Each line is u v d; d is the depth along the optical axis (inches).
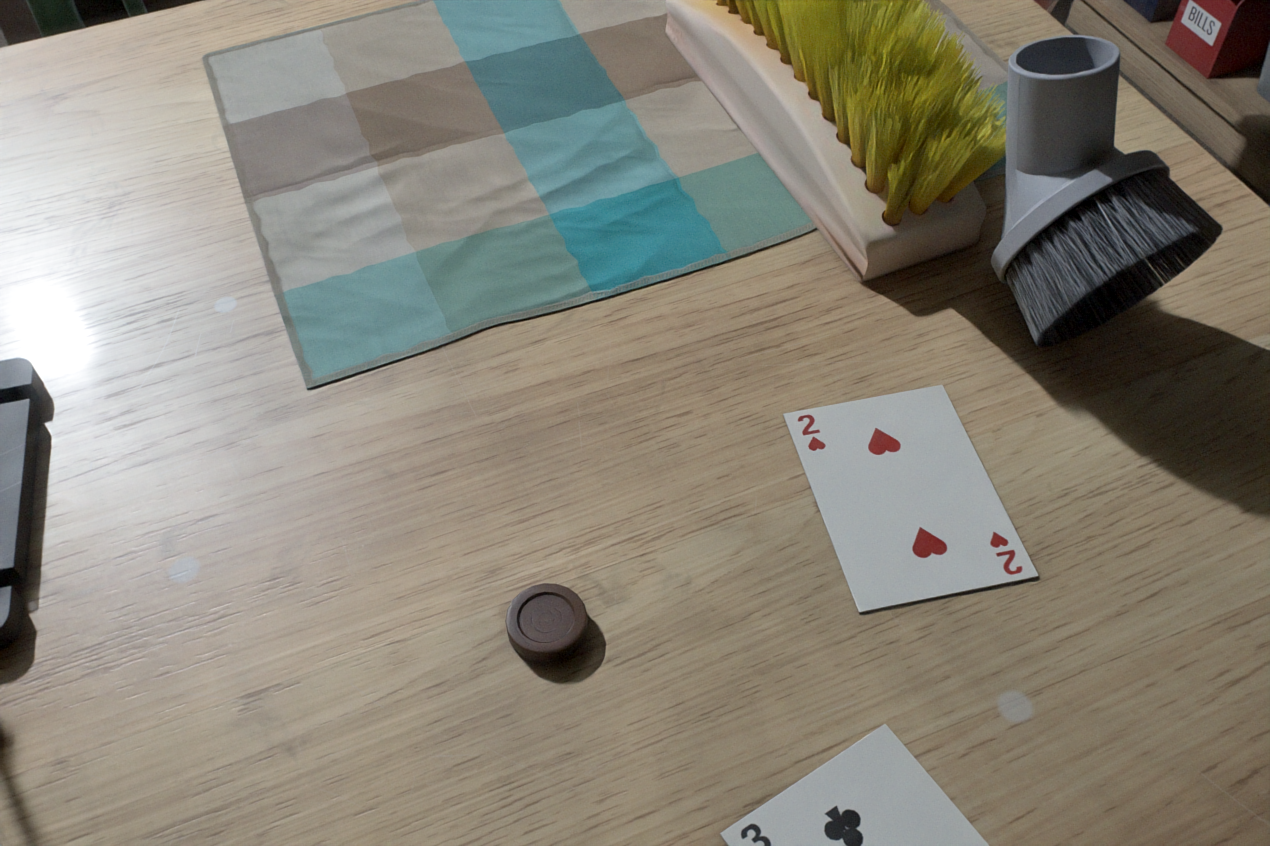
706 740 14.39
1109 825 13.57
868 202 18.71
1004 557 15.79
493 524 16.48
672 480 16.83
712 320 18.74
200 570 16.18
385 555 16.22
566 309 19.01
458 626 15.49
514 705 14.77
